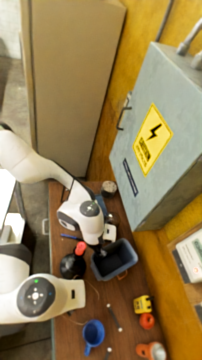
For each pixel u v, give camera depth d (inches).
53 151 73.53
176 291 29.49
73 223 25.45
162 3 31.23
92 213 24.08
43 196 80.27
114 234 28.26
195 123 17.91
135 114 29.39
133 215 30.83
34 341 51.79
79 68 51.23
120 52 48.15
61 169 27.06
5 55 150.20
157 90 23.66
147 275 37.80
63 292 16.35
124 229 43.97
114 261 38.68
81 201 27.43
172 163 21.23
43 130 64.87
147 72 25.80
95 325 31.27
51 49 46.46
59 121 63.28
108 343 30.45
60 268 35.00
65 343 29.24
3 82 127.36
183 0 26.65
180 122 19.85
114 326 32.03
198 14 24.19
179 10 27.46
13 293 14.13
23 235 68.38
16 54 151.12
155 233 34.73
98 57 49.99
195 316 25.83
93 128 68.44
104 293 34.77
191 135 18.42
